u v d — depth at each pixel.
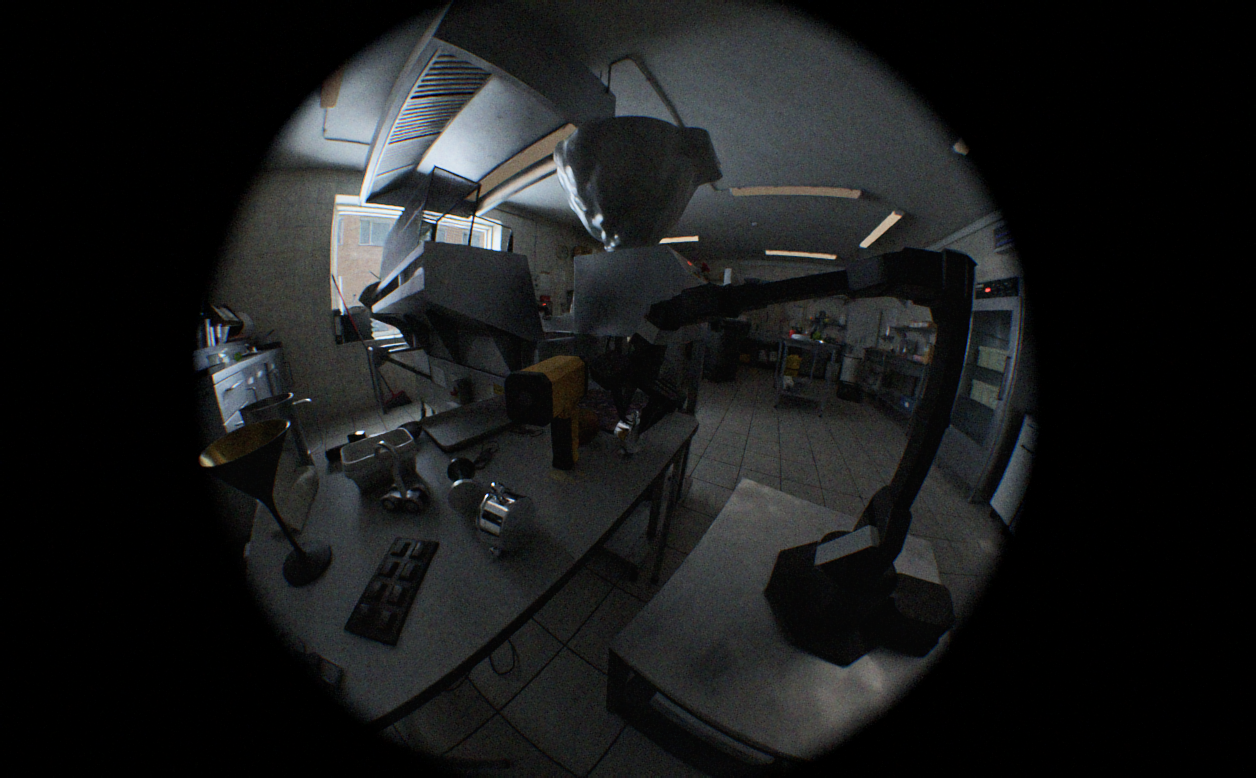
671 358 0.736
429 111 0.710
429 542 0.225
